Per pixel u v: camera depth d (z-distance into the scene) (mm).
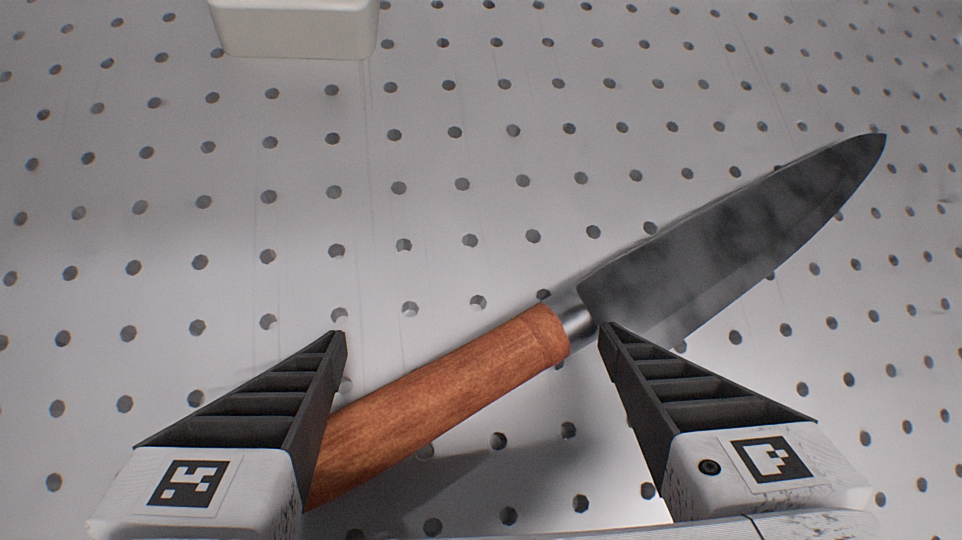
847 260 225
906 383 207
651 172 226
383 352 184
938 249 236
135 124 202
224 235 191
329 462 145
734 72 255
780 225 216
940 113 273
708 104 245
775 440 113
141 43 216
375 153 211
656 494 178
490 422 180
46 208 184
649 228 221
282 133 209
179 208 192
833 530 84
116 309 176
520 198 212
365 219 200
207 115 207
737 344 204
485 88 230
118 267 181
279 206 198
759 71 259
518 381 169
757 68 259
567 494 175
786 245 214
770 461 107
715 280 201
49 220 183
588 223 213
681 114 240
